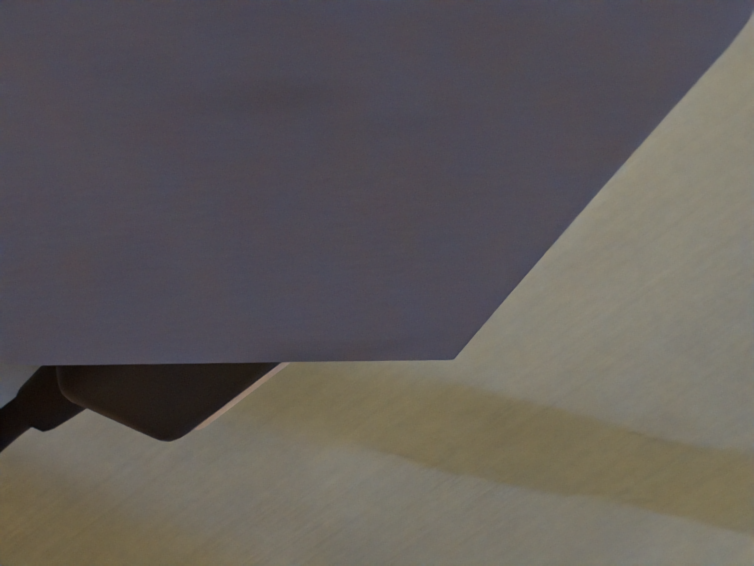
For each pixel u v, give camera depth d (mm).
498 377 444
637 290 427
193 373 325
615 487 480
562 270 420
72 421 440
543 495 479
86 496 461
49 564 479
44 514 464
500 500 479
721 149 398
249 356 51
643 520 491
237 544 481
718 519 494
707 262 422
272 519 475
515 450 465
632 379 449
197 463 456
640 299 429
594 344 439
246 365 324
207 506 468
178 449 451
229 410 443
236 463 457
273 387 438
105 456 451
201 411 332
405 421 452
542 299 426
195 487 463
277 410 445
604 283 424
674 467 476
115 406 329
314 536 482
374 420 451
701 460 475
